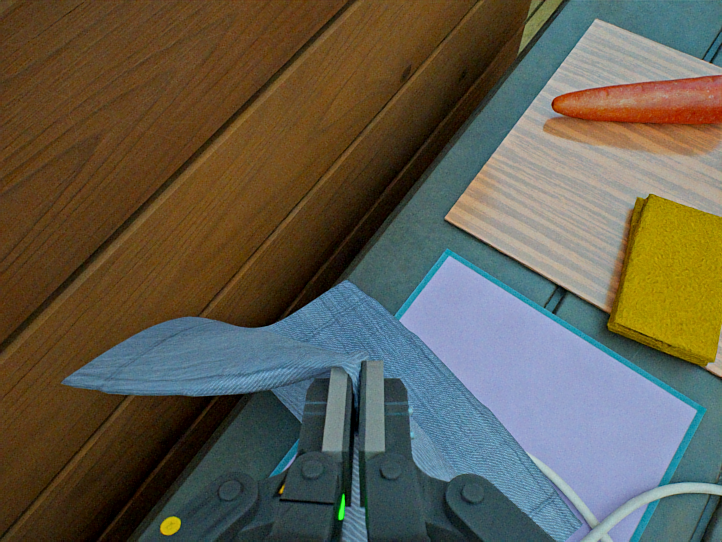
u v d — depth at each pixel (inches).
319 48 15.21
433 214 17.49
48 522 16.70
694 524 13.17
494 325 15.59
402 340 15.50
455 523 4.52
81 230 11.55
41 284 11.43
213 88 12.56
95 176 11.09
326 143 18.51
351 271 16.87
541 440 14.15
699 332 14.19
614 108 17.39
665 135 17.94
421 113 24.39
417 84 22.27
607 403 14.42
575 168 17.65
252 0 12.09
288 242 20.16
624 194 17.09
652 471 13.63
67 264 11.73
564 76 19.36
